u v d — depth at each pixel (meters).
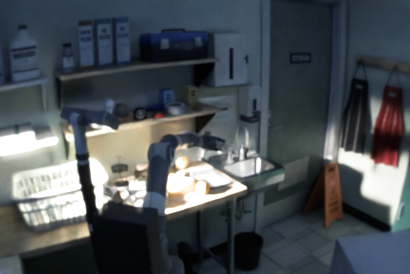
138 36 1.938
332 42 2.949
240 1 2.232
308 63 2.862
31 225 1.512
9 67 1.588
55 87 1.763
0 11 1.468
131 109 2.051
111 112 1.868
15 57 1.428
